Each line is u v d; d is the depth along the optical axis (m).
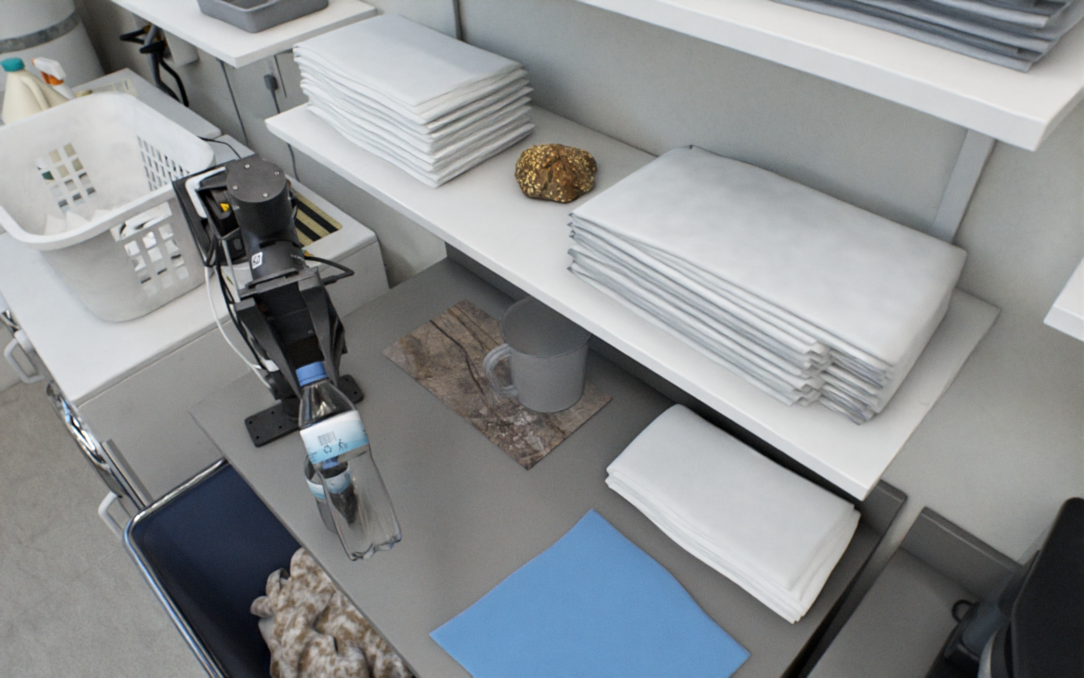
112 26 2.567
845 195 0.846
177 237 1.337
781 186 0.792
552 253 0.853
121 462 1.371
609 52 0.987
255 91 1.922
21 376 1.971
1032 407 0.809
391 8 1.291
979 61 0.422
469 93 0.937
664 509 1.056
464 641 0.969
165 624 1.935
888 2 0.449
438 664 0.953
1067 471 0.816
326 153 1.037
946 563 1.004
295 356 0.827
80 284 1.272
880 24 0.456
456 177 0.981
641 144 1.033
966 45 0.432
